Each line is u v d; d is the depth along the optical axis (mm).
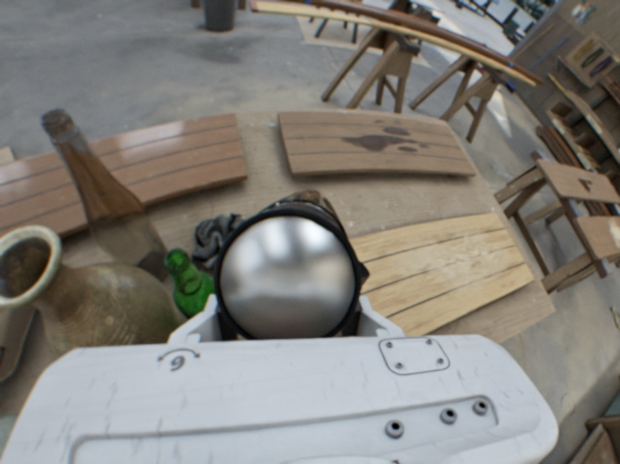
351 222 557
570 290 2374
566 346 2109
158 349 64
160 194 297
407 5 1824
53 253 81
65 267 102
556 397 1890
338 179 563
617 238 1465
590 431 2028
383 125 638
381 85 1527
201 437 56
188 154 333
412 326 535
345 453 74
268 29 1274
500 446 82
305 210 91
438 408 101
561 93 3051
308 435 73
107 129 573
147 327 209
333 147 532
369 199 597
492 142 2445
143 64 659
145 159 276
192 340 80
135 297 192
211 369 70
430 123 753
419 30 1061
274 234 89
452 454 73
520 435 89
